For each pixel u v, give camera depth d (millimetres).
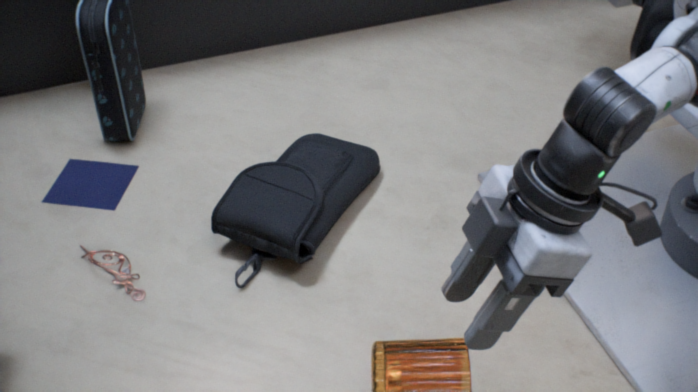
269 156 1110
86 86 1227
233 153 1114
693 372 843
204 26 1248
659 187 1047
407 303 924
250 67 1263
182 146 1125
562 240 646
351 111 1182
